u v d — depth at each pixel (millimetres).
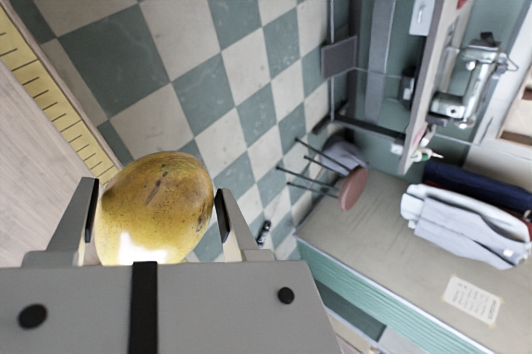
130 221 143
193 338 87
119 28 1058
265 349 92
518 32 1615
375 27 1833
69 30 952
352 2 2080
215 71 1448
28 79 205
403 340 2828
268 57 1692
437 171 2138
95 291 87
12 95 203
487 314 1931
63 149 240
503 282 2048
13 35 191
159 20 1153
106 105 1125
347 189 1920
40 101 215
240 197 2004
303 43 1885
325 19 1964
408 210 2260
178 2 1183
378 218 2558
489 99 1909
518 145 1867
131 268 96
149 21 1127
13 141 213
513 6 1565
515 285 2023
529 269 2079
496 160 2126
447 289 2075
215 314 95
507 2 1570
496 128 1993
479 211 1861
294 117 2131
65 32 946
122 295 89
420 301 2051
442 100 1739
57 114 226
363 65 2329
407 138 1821
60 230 119
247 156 1892
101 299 86
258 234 2383
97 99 1093
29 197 235
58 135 233
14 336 73
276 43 1698
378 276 2215
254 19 1509
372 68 2016
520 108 1821
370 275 2230
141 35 1124
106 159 269
